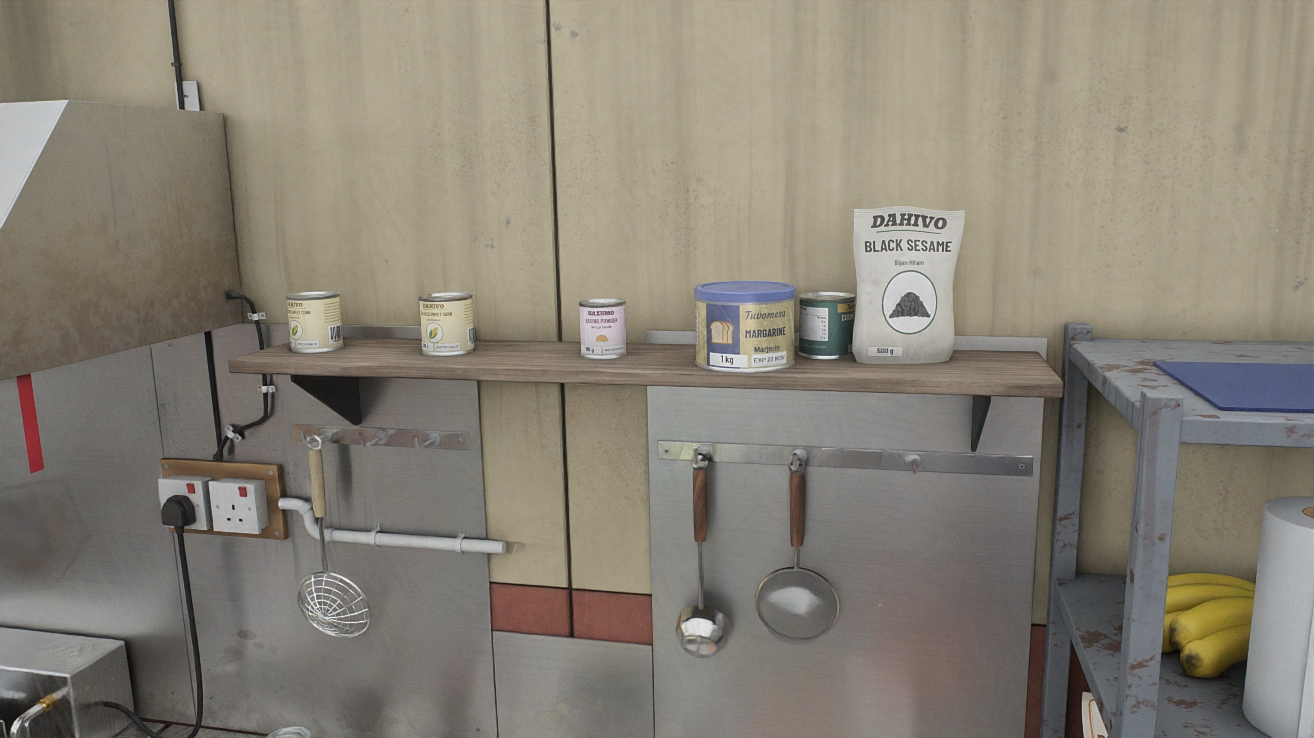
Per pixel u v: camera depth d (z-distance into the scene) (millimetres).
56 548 1743
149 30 1514
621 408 1459
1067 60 1237
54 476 1713
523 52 1390
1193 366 1071
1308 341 1236
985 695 1413
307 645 1660
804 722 1484
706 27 1328
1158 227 1250
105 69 1544
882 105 1297
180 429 1635
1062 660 1347
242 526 1588
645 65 1356
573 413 1477
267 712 1707
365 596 1579
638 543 1494
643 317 1425
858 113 1305
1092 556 1347
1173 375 1030
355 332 1528
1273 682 938
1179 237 1247
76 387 1666
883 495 1390
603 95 1376
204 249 1473
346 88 1460
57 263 1210
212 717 1736
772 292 1189
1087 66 1233
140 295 1347
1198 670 1047
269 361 1342
